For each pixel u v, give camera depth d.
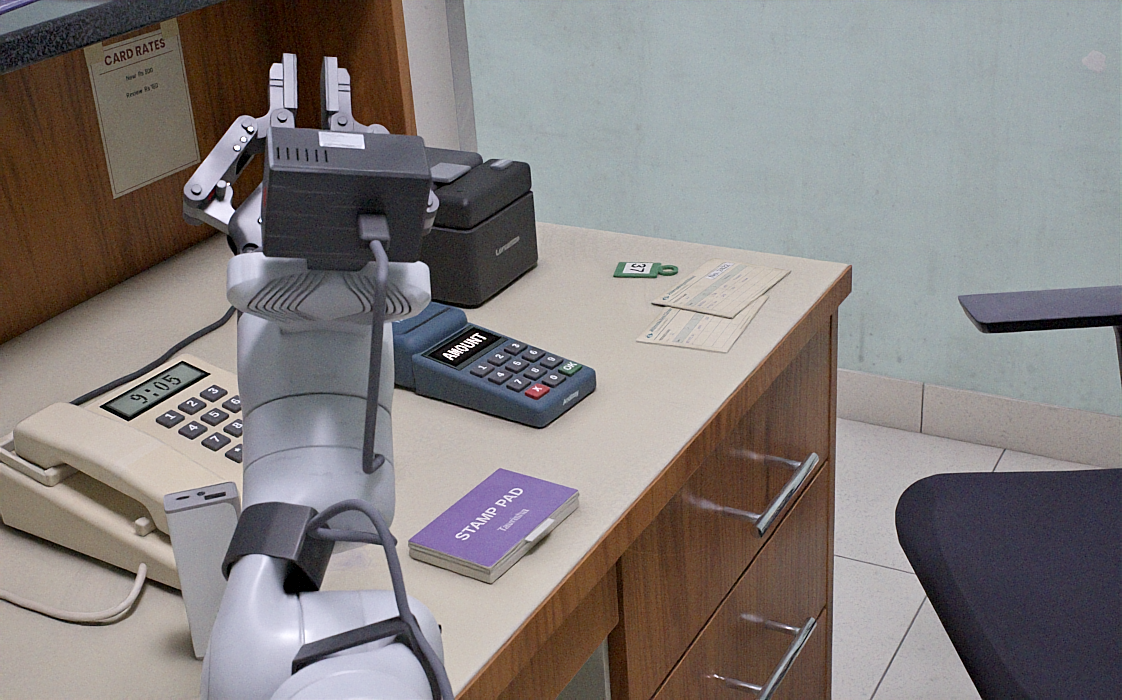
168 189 1.537
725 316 1.314
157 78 1.498
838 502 2.435
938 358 2.558
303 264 0.640
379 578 0.978
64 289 1.434
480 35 2.751
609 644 1.119
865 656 2.064
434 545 0.984
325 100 0.763
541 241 1.523
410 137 0.615
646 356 1.259
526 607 0.937
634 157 2.695
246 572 0.618
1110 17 2.186
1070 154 2.299
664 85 2.603
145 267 1.526
